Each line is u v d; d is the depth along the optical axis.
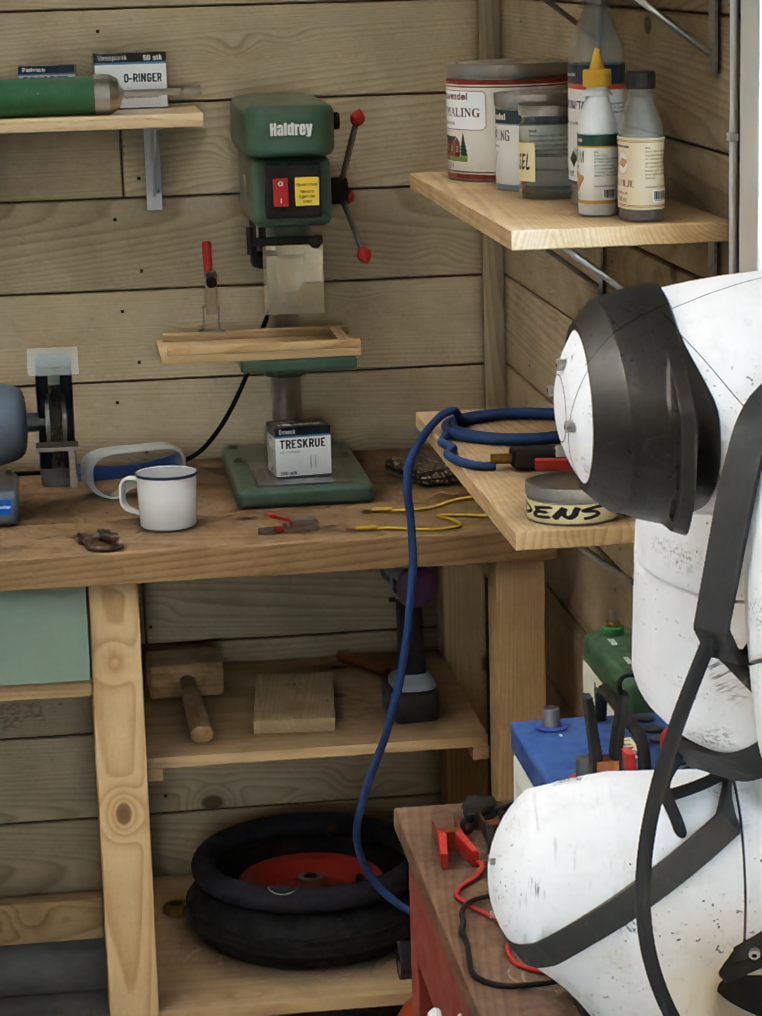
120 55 3.743
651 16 2.899
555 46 3.454
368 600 4.046
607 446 1.052
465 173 3.103
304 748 3.564
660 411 1.035
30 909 4.018
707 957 1.271
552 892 1.267
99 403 3.917
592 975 1.280
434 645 4.078
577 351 1.071
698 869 1.258
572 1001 2.122
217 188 3.868
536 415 3.234
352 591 4.040
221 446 3.958
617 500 1.068
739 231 2.511
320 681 3.818
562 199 2.849
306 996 3.583
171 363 3.566
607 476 1.060
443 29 3.861
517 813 1.297
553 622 3.703
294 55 3.839
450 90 3.107
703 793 1.284
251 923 3.661
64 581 3.341
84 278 3.871
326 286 3.925
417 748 3.586
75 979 4.122
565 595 3.601
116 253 3.869
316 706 3.692
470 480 2.893
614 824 1.271
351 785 4.112
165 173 3.852
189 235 3.878
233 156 3.861
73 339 3.890
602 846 1.266
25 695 3.414
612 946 1.268
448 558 3.406
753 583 0.993
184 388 3.930
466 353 3.978
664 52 2.847
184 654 3.846
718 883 1.260
